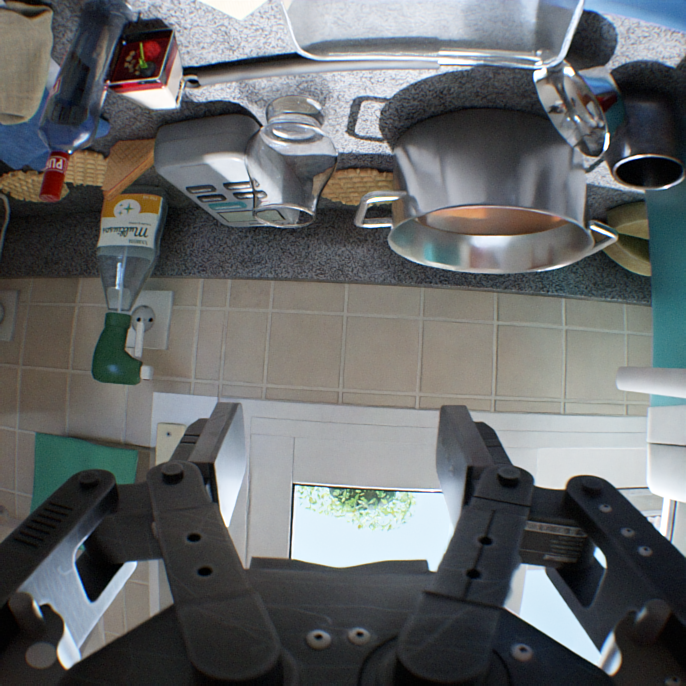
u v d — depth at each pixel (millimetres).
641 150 341
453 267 606
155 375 714
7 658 63
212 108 453
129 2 291
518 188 412
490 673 63
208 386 709
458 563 78
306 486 700
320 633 70
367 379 700
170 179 507
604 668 73
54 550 83
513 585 667
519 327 699
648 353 686
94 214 724
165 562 77
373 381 700
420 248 586
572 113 370
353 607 77
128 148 508
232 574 75
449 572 76
